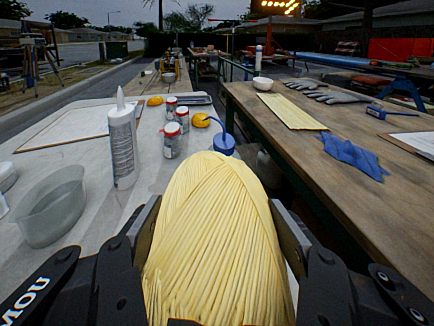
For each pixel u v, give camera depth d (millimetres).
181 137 403
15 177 277
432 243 168
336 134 359
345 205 206
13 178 271
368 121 415
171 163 319
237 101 562
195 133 420
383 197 216
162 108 569
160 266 62
